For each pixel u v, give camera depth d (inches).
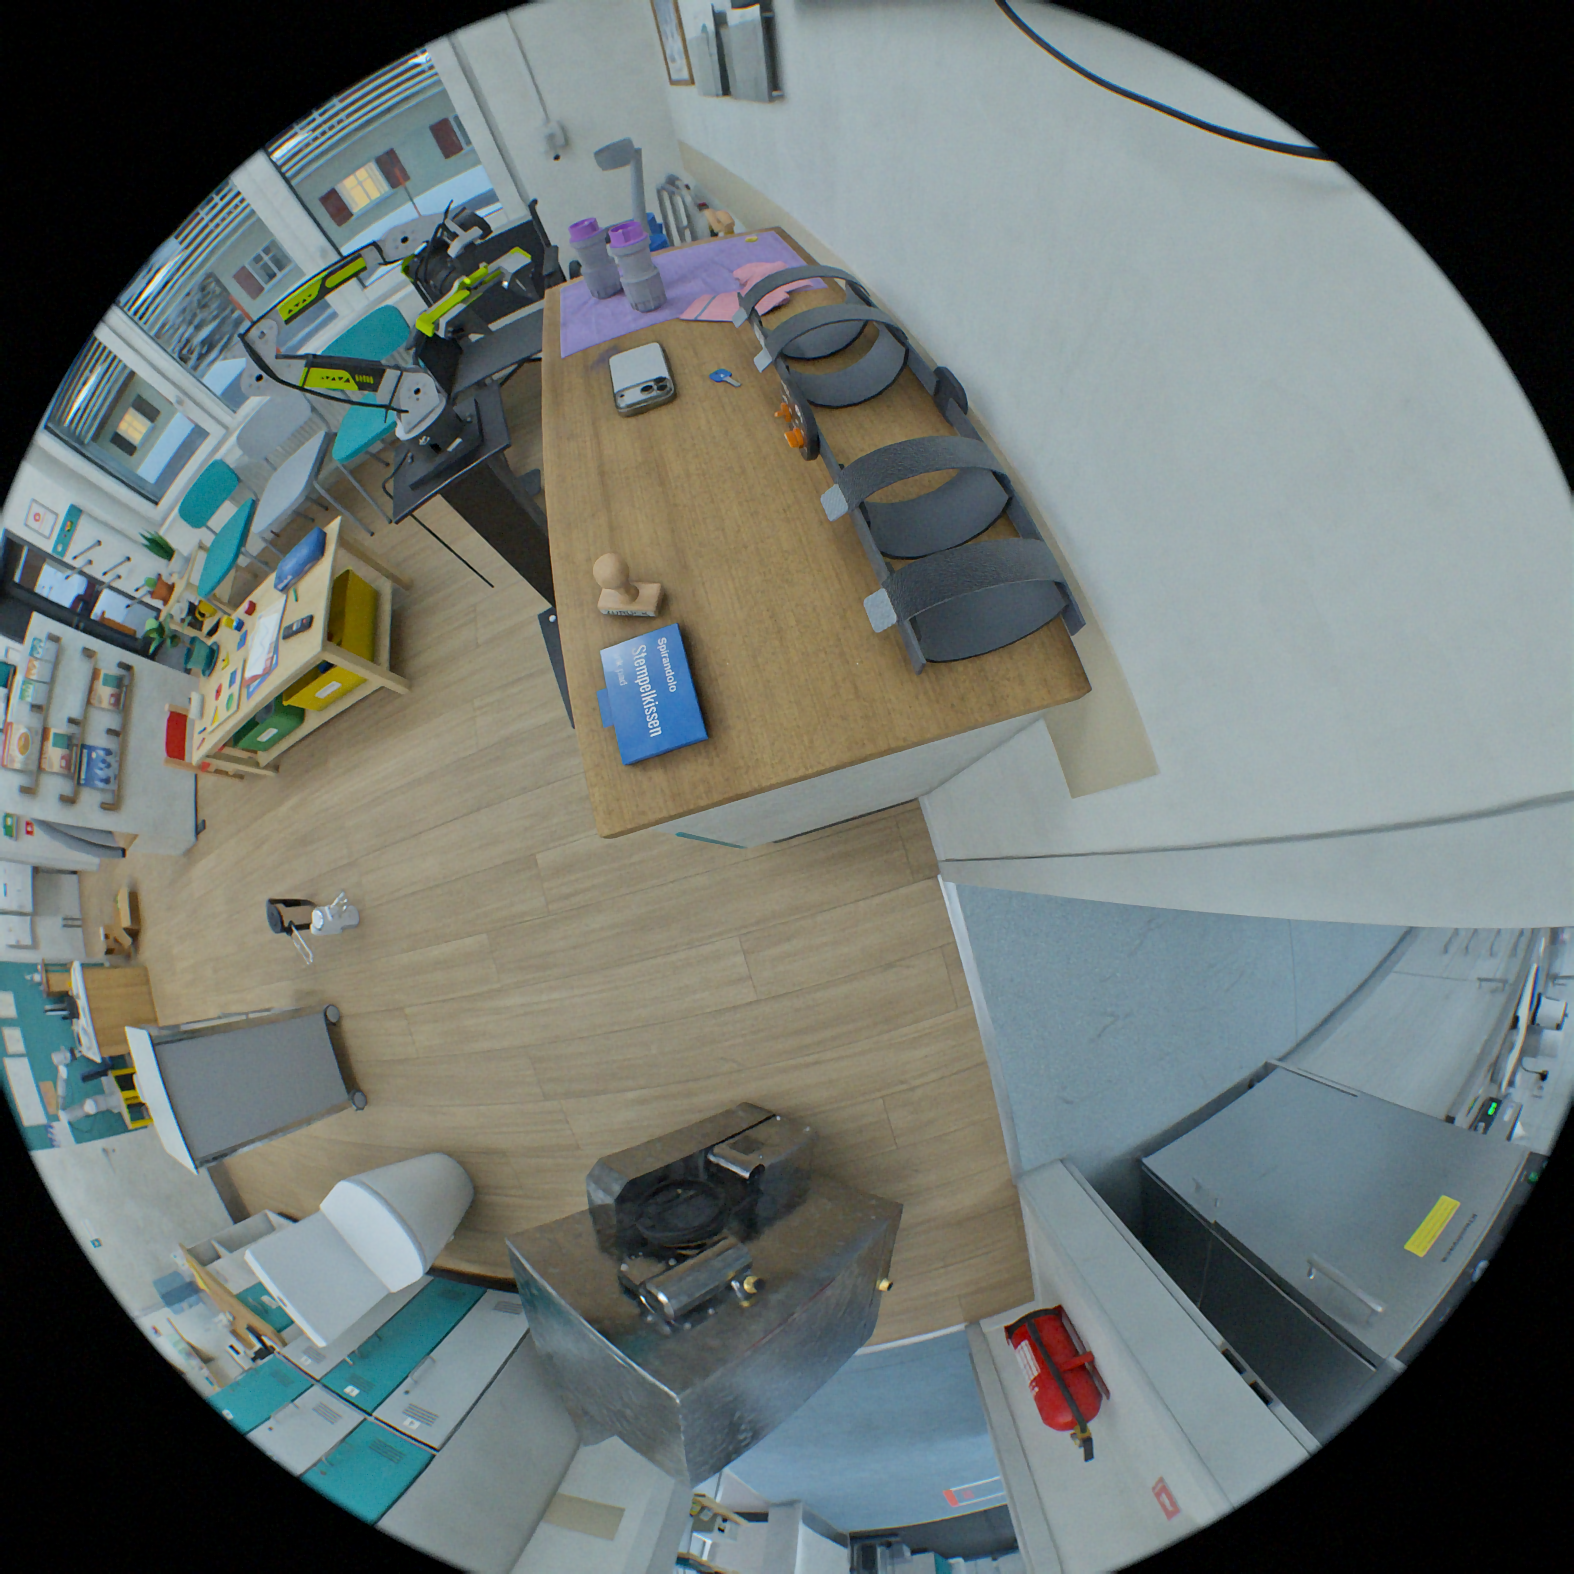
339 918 50.08
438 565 60.04
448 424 21.04
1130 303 6.72
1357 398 2.87
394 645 58.85
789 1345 22.59
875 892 51.02
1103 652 15.33
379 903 54.19
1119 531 12.27
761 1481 35.77
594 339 20.90
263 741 51.06
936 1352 41.73
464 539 60.25
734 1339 19.96
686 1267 24.01
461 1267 46.58
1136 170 2.93
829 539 18.03
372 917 54.04
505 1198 48.31
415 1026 51.89
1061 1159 45.53
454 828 54.65
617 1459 22.05
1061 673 16.89
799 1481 35.50
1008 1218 44.88
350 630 48.81
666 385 19.01
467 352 43.77
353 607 49.54
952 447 13.59
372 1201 31.51
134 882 61.23
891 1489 33.20
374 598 54.45
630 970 51.43
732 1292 24.58
